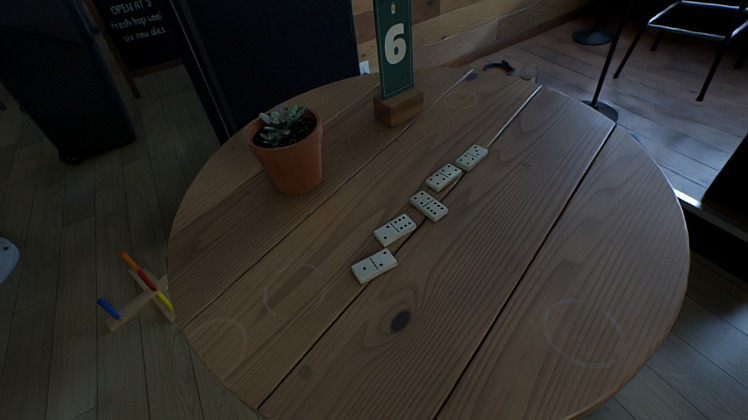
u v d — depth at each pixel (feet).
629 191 1.532
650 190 1.522
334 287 1.393
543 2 8.584
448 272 1.377
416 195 1.629
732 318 4.592
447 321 1.248
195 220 1.739
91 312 5.805
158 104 10.339
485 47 8.523
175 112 9.905
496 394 1.076
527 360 1.129
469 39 8.178
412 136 1.969
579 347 1.137
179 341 5.276
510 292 1.294
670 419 3.965
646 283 1.251
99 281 6.216
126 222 7.145
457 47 8.147
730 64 7.037
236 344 1.283
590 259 1.339
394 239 1.495
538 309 1.235
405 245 1.486
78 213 7.505
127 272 6.277
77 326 5.660
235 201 1.789
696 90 6.645
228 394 4.686
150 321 5.561
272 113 1.624
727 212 4.832
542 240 1.425
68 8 7.082
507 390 1.079
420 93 2.017
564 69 7.691
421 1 7.123
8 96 11.838
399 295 1.337
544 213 1.510
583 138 1.793
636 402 4.099
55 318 5.811
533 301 1.257
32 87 7.484
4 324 5.855
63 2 6.995
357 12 6.656
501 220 1.513
